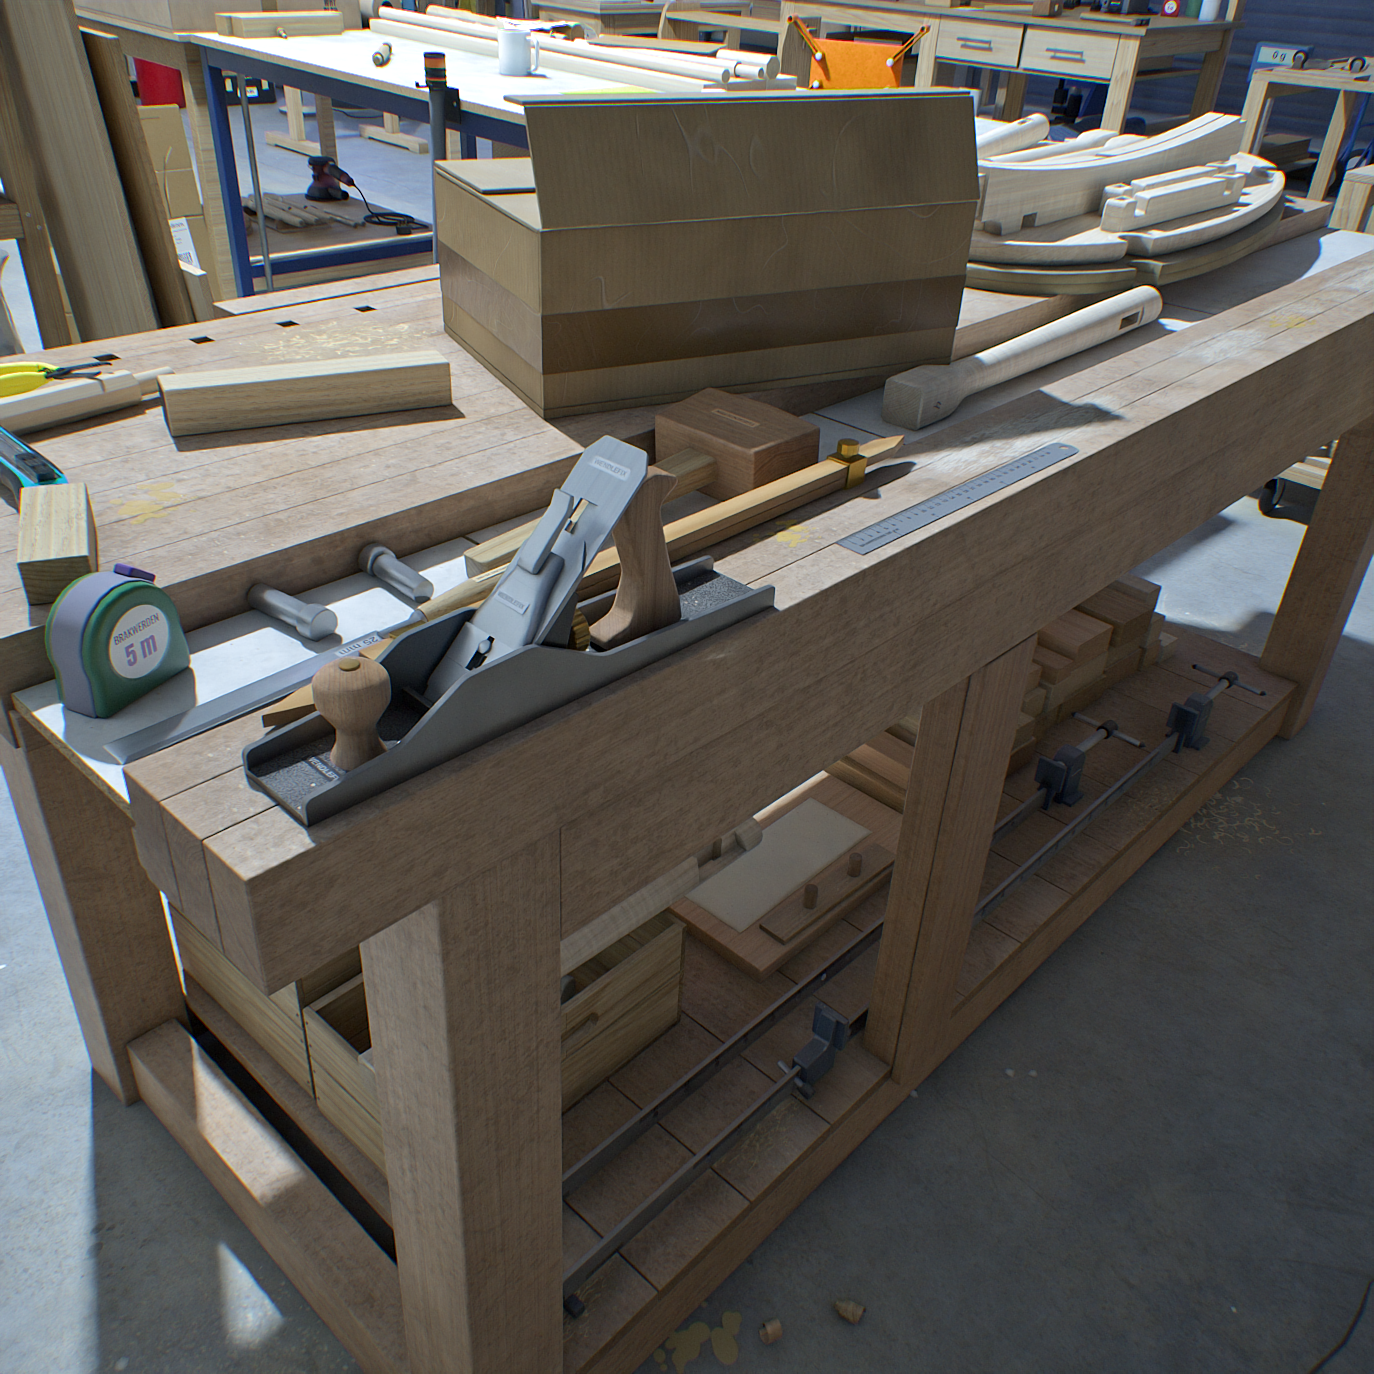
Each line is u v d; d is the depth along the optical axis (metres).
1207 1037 1.700
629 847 0.838
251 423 1.057
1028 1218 1.451
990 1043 1.670
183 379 1.036
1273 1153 1.547
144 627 0.759
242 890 0.591
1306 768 2.257
